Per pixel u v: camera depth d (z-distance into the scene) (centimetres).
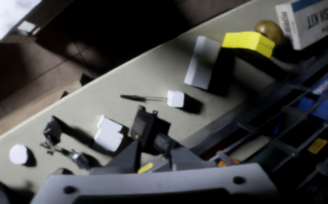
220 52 56.1
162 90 53.9
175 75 54.0
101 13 98.9
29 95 97.3
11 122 73.8
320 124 67.5
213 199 8.4
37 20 78.6
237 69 58.6
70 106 48.6
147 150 21.1
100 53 102.9
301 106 66.4
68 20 95.4
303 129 65.9
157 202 8.5
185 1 108.6
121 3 100.4
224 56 56.7
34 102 84.7
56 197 10.8
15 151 45.9
